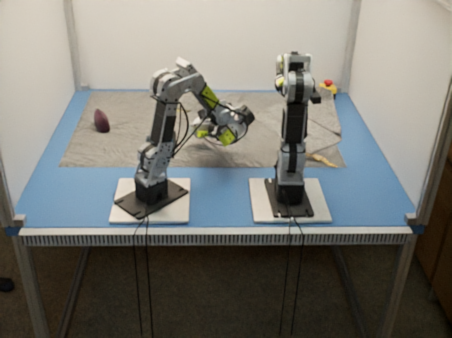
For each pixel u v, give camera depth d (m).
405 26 1.774
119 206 1.634
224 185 1.781
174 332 2.372
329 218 1.613
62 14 2.211
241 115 1.711
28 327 2.379
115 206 1.642
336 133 2.119
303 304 2.535
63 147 1.981
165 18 2.305
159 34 2.341
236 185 1.783
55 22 2.106
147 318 2.439
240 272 2.717
